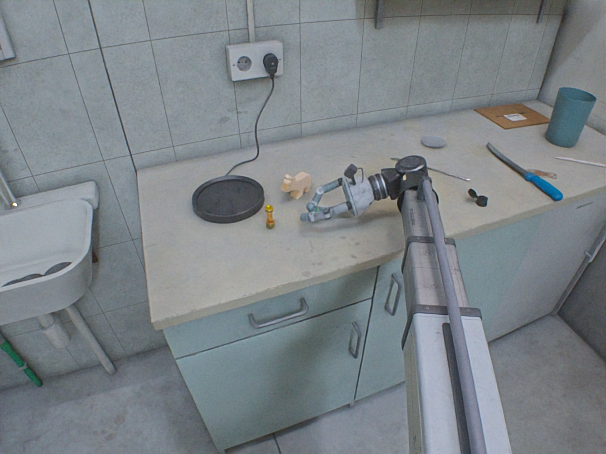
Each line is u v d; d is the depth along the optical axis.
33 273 0.970
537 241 1.189
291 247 0.847
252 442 1.312
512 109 1.445
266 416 1.158
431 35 1.195
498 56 1.342
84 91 0.926
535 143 1.235
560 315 1.711
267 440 1.319
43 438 1.284
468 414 0.373
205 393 0.955
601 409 1.349
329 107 1.223
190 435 1.327
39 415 1.351
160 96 1.009
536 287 1.418
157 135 1.071
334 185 0.865
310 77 1.137
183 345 0.810
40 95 0.889
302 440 1.319
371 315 1.016
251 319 0.815
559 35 1.385
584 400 1.385
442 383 0.428
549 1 1.271
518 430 1.316
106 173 1.078
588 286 1.536
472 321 0.494
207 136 1.130
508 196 0.995
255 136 1.086
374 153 1.169
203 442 1.309
